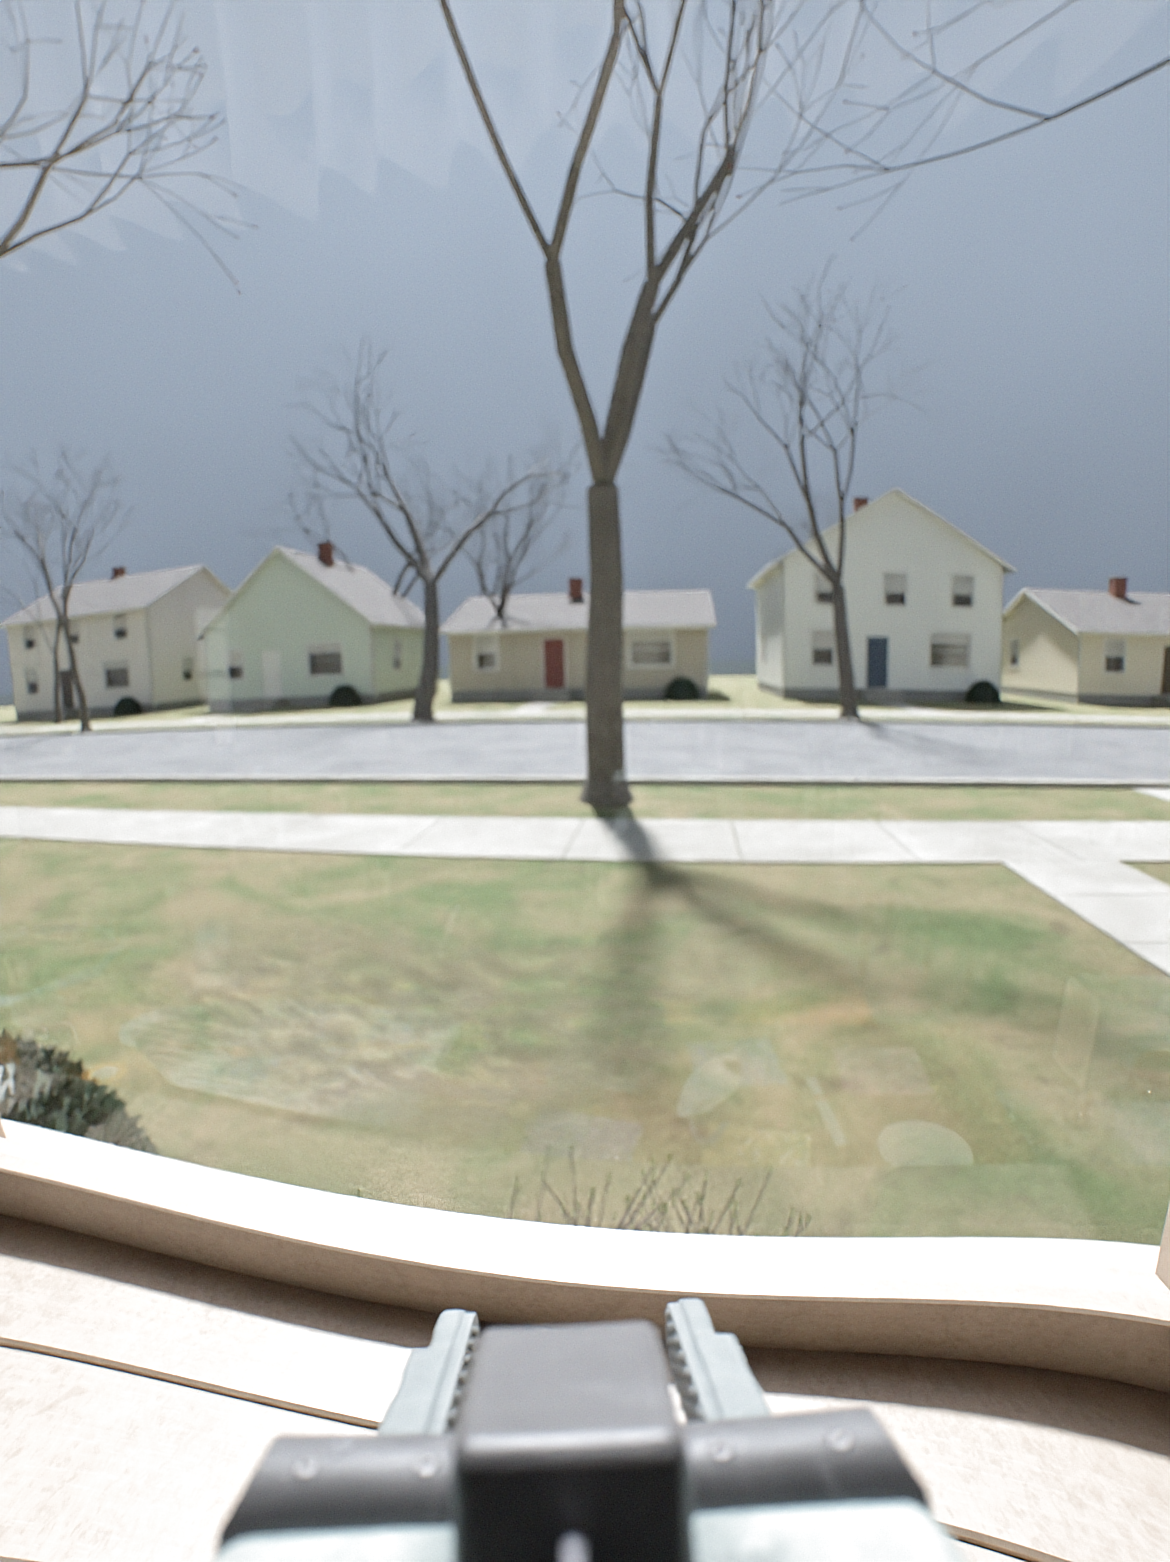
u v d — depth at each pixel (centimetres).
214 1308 47.6
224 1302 48.2
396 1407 13.3
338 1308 48.4
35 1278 49.3
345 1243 49.1
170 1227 51.4
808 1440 10.1
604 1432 7.9
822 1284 43.8
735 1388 13.4
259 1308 47.9
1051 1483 35.5
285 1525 9.0
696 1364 14.7
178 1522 34.6
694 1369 14.4
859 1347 42.9
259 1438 38.4
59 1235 53.6
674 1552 7.3
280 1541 8.7
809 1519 8.6
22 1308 46.8
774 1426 10.5
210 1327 45.9
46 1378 42.0
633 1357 9.7
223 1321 46.5
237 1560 8.4
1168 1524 34.5
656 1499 7.5
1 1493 36.5
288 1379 42.3
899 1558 8.0
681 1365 15.7
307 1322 46.9
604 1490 7.5
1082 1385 40.1
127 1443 38.2
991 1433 37.7
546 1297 46.1
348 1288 49.2
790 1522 8.5
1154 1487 35.7
